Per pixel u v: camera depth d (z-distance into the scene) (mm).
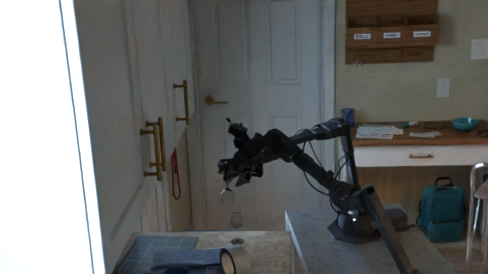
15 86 1042
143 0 1517
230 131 2011
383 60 3886
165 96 1755
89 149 1067
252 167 2056
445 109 3964
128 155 1341
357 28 3761
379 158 3711
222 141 4261
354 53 3885
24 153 1075
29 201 1101
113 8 1254
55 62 1026
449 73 3898
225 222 4424
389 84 3942
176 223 3721
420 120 3995
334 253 2339
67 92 1039
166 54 1740
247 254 2199
